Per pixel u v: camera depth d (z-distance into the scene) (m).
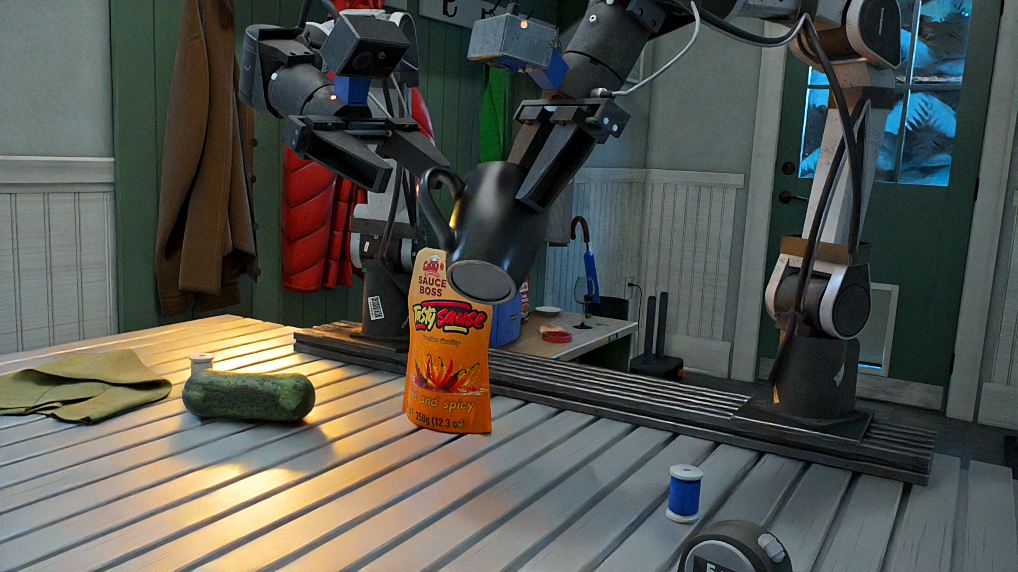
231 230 1.804
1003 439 3.491
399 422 0.924
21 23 1.566
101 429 0.857
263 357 1.171
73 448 0.802
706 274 4.326
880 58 0.813
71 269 1.707
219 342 1.243
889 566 0.671
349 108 0.773
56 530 0.636
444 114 2.720
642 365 4.012
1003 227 3.642
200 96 1.716
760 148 4.105
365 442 0.857
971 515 0.750
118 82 1.712
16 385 0.934
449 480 0.770
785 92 4.032
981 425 3.727
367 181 0.726
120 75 1.714
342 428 0.896
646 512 0.735
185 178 1.728
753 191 4.141
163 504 0.690
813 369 0.872
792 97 4.019
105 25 1.710
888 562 0.678
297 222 2.006
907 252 3.846
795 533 0.695
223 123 1.757
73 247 1.705
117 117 1.722
